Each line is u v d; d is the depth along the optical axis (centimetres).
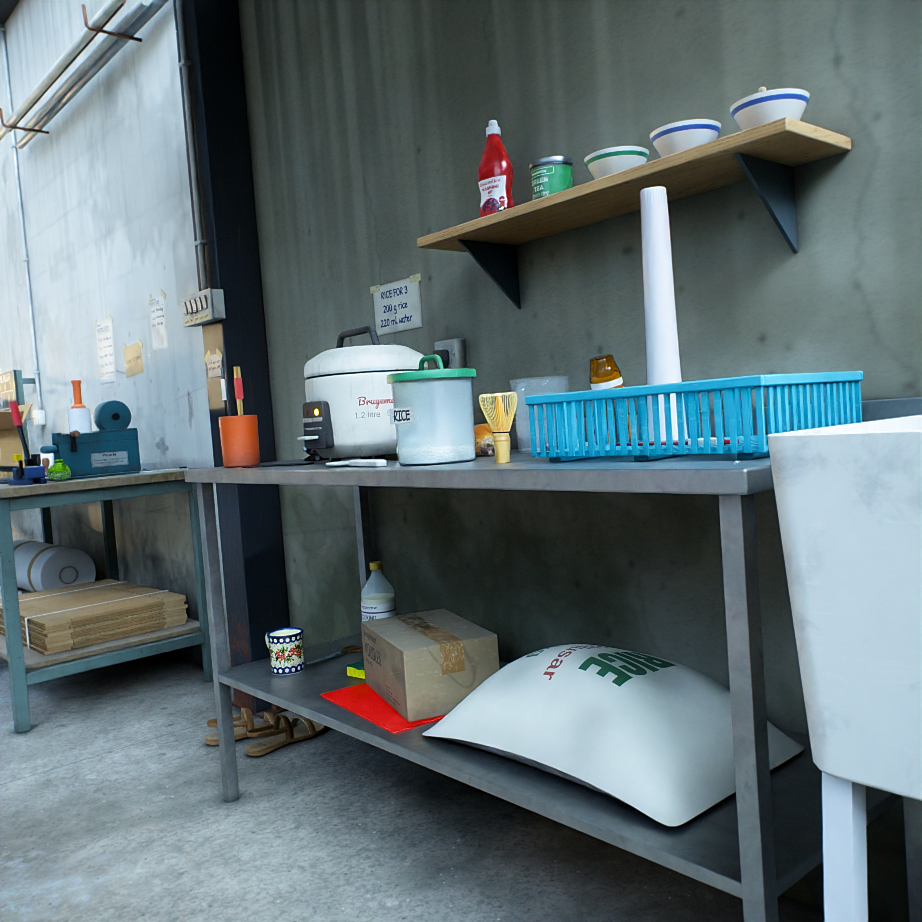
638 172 142.1
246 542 274.5
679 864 110.7
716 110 152.7
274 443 281.4
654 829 118.6
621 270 171.1
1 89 475.2
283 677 204.1
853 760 83.4
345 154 238.1
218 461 280.2
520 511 198.5
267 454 279.6
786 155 135.6
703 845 113.5
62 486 283.6
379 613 212.8
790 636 150.7
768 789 102.6
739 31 148.2
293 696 189.0
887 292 133.6
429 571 226.1
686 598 166.3
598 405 124.9
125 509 389.6
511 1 187.0
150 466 340.0
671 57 158.6
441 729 155.5
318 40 243.1
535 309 189.5
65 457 305.6
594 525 182.1
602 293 175.2
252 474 184.4
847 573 81.1
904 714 79.0
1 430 368.7
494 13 191.1
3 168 486.0
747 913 103.7
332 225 245.9
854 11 133.7
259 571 277.4
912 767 79.2
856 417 126.4
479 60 195.9
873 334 135.7
